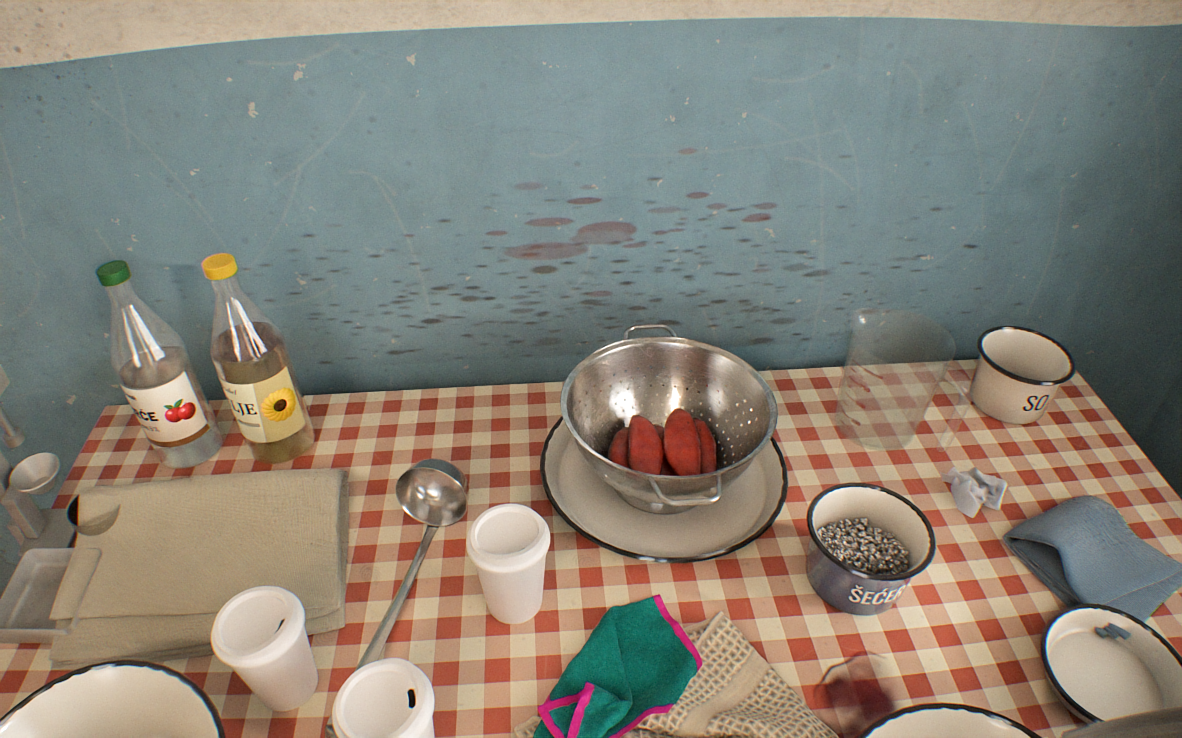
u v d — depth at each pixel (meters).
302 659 0.669
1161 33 0.838
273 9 0.775
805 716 0.656
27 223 0.903
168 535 0.828
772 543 0.839
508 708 0.696
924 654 0.728
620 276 1.012
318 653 0.743
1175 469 1.215
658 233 0.974
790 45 0.834
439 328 1.048
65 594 0.759
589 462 0.814
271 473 0.871
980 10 0.816
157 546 0.818
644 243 0.982
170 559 0.806
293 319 1.023
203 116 0.841
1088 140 0.923
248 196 0.907
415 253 0.970
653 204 0.947
